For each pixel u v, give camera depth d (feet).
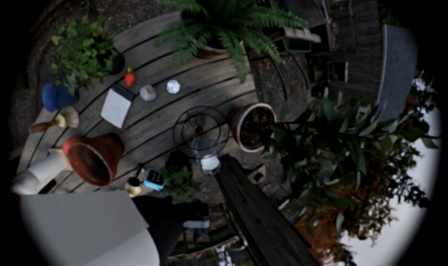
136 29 0.521
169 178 0.710
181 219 0.283
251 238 0.672
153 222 0.166
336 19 2.168
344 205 0.181
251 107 0.800
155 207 0.221
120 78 0.658
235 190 0.965
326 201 0.307
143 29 0.552
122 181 0.995
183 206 0.388
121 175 1.013
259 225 0.593
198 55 0.768
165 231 0.176
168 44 0.720
